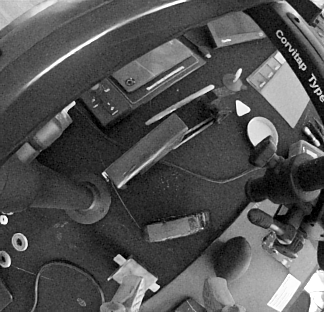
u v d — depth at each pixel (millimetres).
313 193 178
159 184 330
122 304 85
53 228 295
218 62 399
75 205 220
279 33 123
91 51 57
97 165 326
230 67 399
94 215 300
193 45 403
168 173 335
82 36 51
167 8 61
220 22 379
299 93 409
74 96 70
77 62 56
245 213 330
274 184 209
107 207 307
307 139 384
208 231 321
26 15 52
